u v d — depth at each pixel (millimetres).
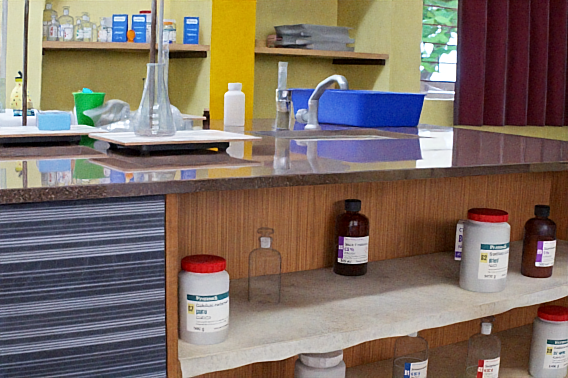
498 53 4734
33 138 1586
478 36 4604
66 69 3981
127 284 1118
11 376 1038
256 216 1699
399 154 1602
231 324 1375
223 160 1392
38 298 1047
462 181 2019
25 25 1702
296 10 4681
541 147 1926
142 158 1389
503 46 4722
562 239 2192
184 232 1611
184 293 1255
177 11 4154
